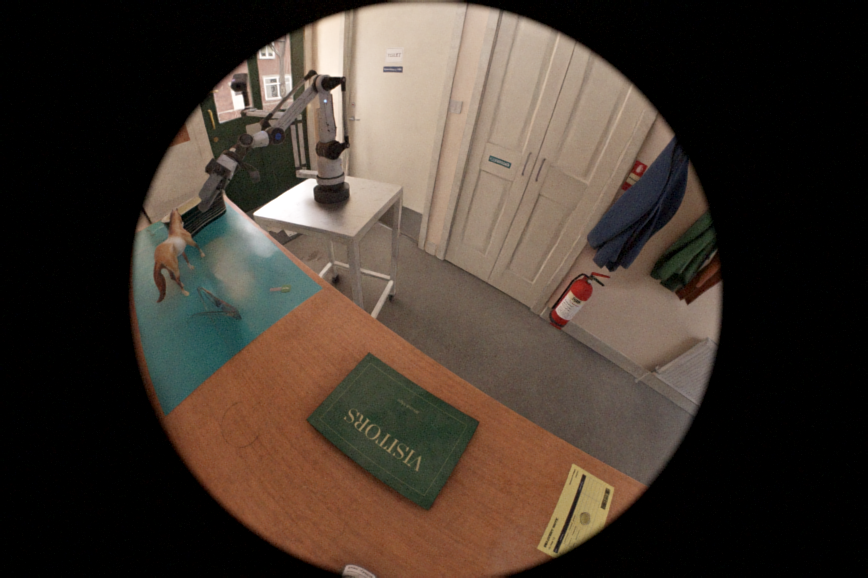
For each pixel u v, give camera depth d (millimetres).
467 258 1880
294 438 276
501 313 1704
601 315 1406
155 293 379
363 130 1743
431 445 289
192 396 270
